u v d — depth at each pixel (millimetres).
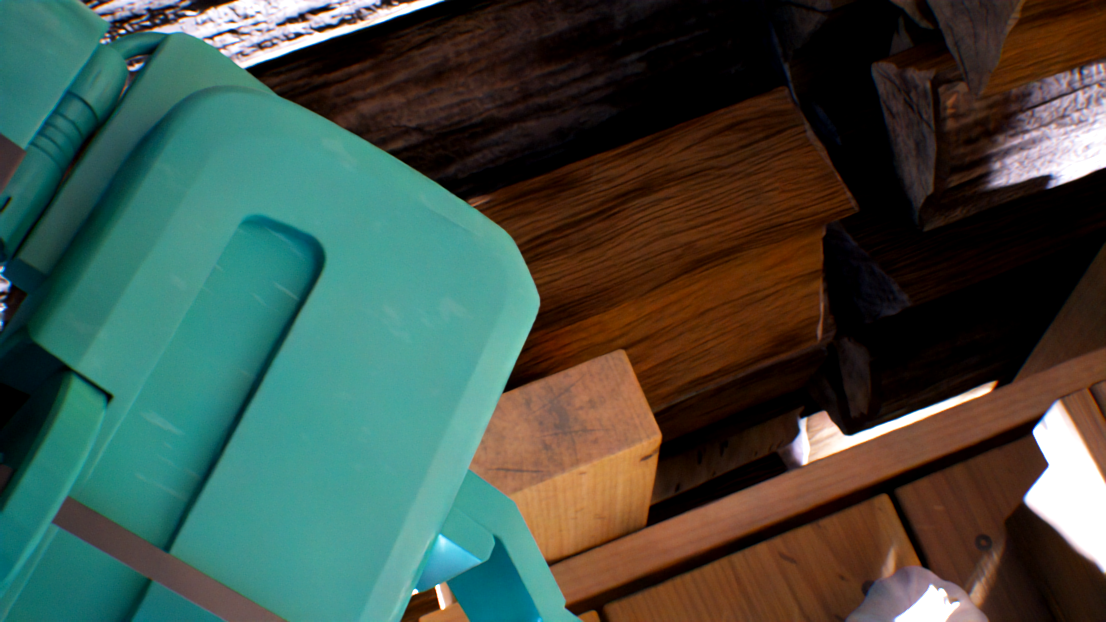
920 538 783
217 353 299
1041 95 715
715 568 778
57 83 232
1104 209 867
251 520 289
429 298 324
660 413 867
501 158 792
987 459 796
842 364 1010
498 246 337
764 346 803
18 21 232
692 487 1017
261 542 289
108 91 318
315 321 309
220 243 304
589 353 767
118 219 296
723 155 746
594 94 796
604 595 798
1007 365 1003
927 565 782
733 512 803
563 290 729
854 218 896
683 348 784
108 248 293
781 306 791
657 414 867
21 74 229
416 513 306
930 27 732
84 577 273
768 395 921
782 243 763
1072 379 826
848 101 877
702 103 808
